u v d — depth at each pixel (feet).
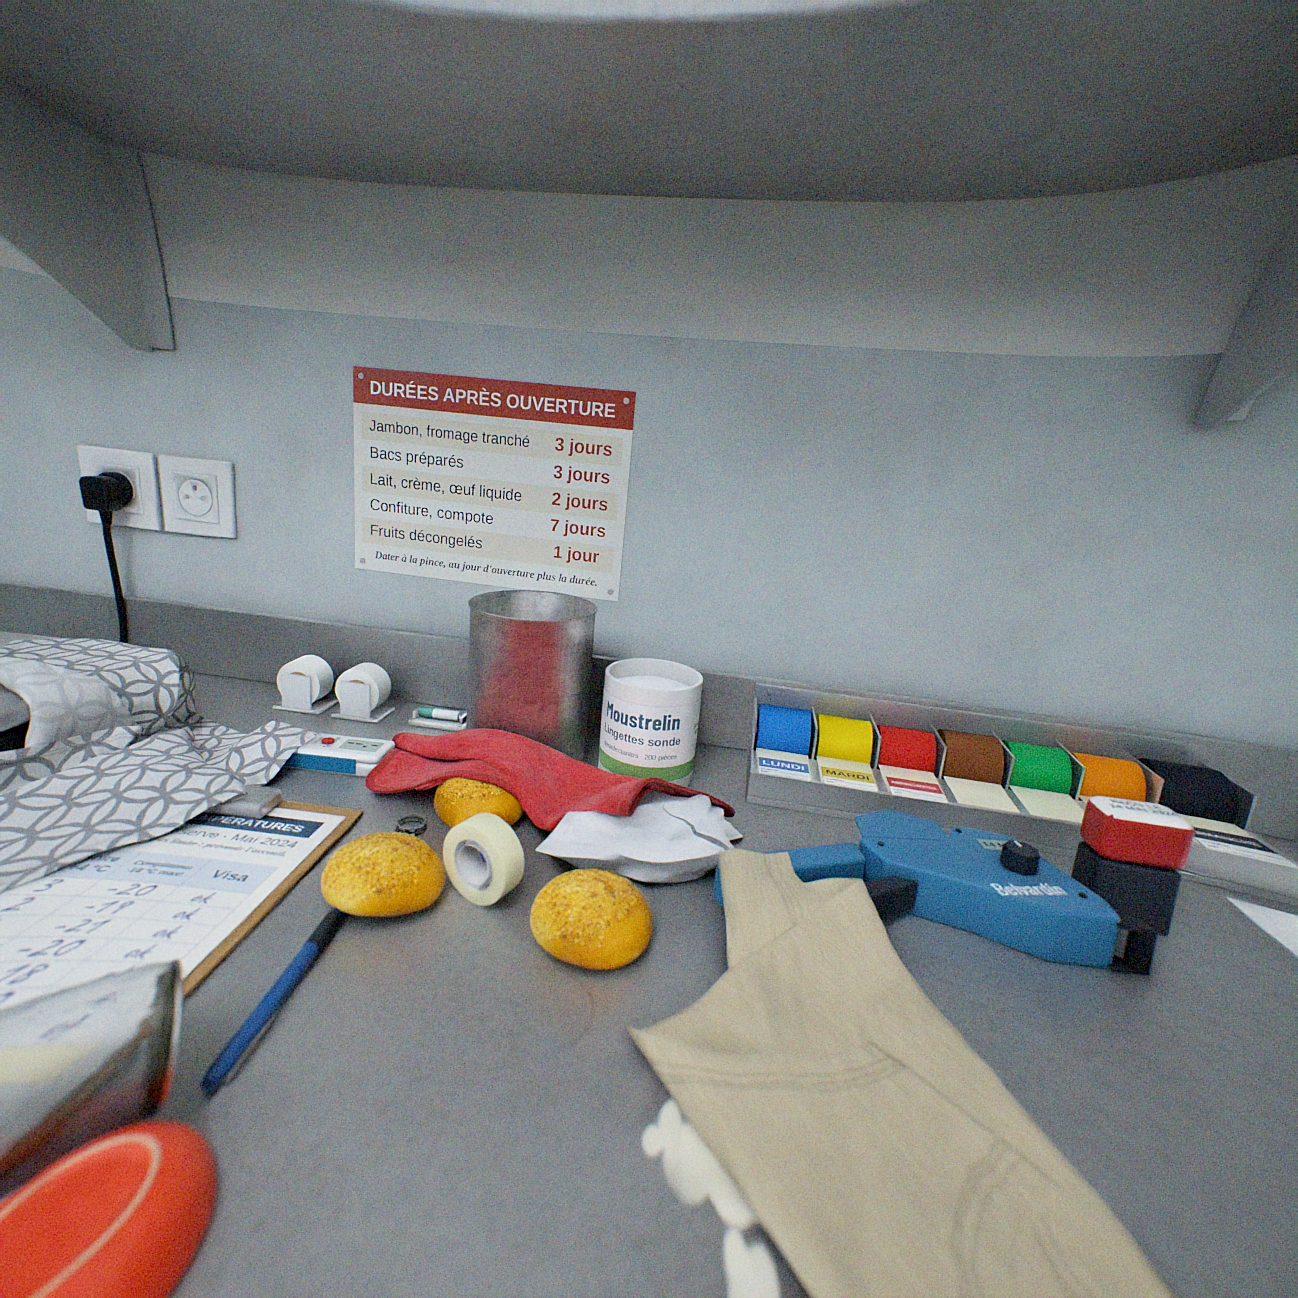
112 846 1.677
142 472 2.717
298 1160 1.076
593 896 1.477
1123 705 2.339
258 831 1.798
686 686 2.251
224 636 2.777
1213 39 1.489
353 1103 1.150
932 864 1.704
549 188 2.232
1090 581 2.273
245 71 1.767
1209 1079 1.404
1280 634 2.230
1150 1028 1.478
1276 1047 1.514
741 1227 1.031
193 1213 0.987
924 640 2.396
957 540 2.310
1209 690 2.291
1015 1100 1.221
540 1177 1.063
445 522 2.583
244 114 1.994
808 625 2.449
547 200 2.291
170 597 2.846
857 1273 0.953
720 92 1.553
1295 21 1.504
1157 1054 1.424
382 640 2.670
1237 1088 1.403
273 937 1.477
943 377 2.213
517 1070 1.219
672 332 2.314
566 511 2.498
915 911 1.703
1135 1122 1.287
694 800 1.860
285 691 2.539
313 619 2.717
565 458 2.458
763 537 2.409
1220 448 2.145
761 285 2.240
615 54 1.447
